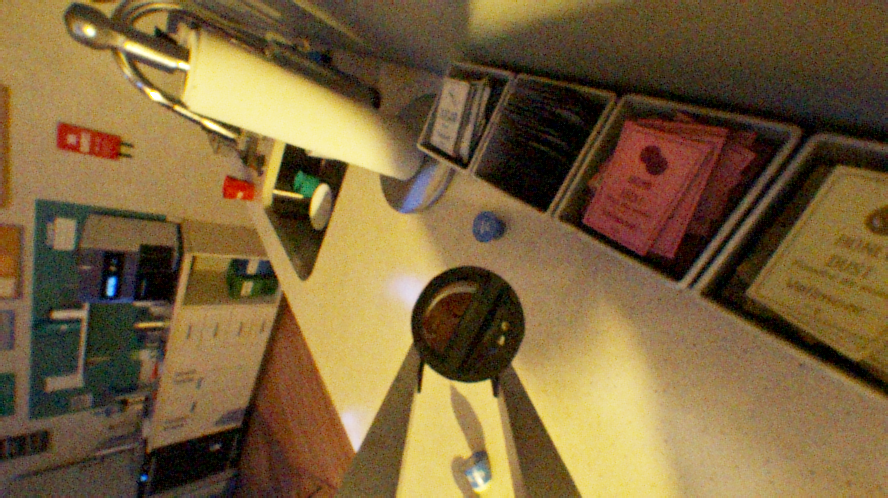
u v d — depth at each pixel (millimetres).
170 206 2681
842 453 197
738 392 232
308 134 375
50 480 3053
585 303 314
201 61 289
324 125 377
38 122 2052
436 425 439
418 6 264
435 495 429
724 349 240
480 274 129
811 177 163
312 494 2318
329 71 551
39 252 2353
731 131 169
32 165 2126
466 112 301
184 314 2598
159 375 2842
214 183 2784
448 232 456
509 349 120
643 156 184
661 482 259
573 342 319
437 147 374
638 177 187
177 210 2723
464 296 155
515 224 379
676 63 170
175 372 2800
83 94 2103
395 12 308
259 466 3330
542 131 242
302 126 365
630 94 207
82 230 2431
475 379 115
